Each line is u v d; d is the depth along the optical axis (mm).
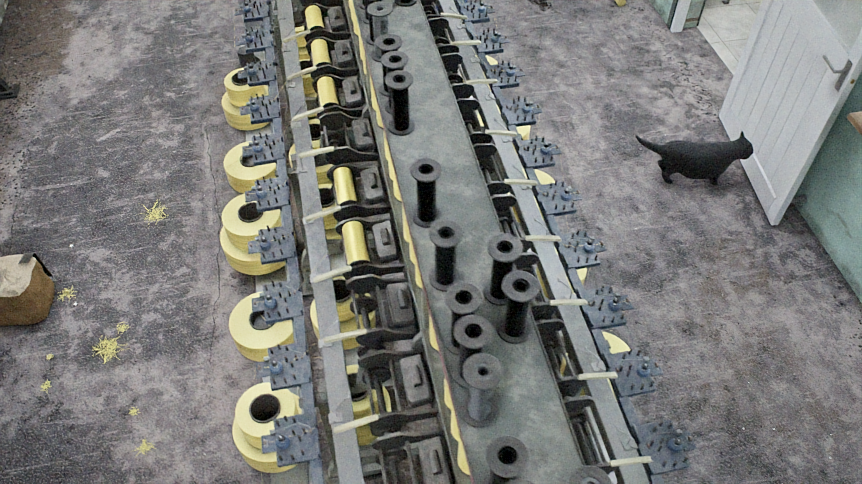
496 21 5000
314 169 2748
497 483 1393
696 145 3830
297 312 2463
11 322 3399
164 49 4820
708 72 4645
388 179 2457
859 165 3362
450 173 2055
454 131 2166
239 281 3596
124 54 4790
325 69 2933
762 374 3254
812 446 3031
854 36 3018
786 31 3544
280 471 2892
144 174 4072
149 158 4154
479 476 1498
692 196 3952
